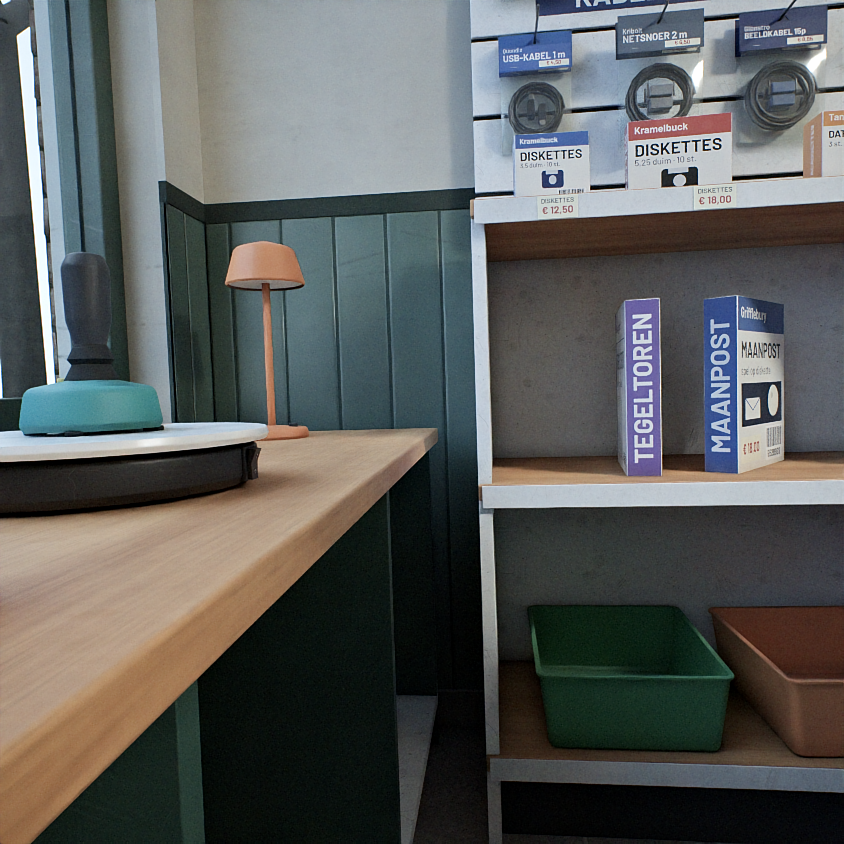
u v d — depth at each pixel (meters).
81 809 0.256
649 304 0.928
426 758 1.031
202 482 0.471
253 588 0.287
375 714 0.743
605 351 1.208
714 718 0.919
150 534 0.360
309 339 1.285
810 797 0.930
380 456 0.730
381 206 1.256
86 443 0.416
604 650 1.201
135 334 1.163
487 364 0.912
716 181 1.019
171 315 1.154
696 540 1.211
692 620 1.220
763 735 0.971
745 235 1.068
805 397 1.178
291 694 0.752
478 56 1.189
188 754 0.258
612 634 1.201
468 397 1.261
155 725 0.251
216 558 0.302
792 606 1.176
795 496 0.873
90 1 1.085
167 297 1.153
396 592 1.215
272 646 0.751
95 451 0.416
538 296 1.215
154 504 0.458
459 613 1.285
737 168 1.156
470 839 0.968
